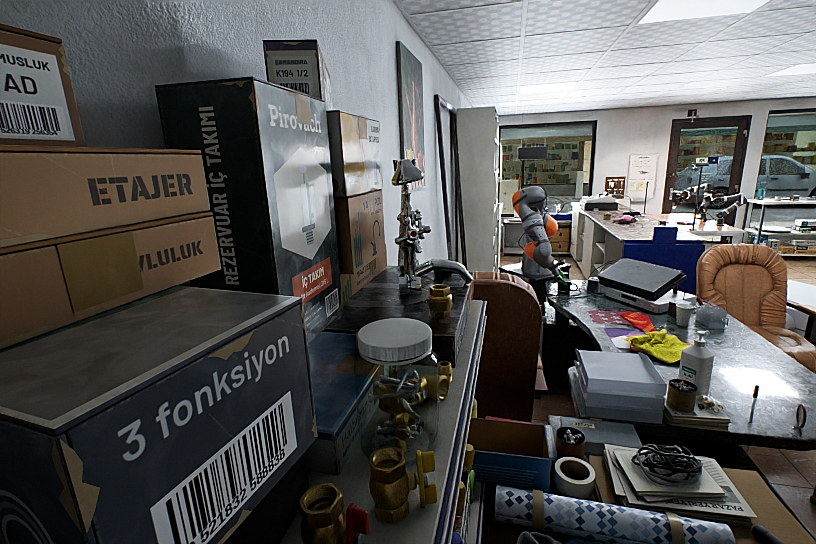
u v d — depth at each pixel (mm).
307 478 403
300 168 589
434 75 2869
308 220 616
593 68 3458
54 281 220
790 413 1468
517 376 1841
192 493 189
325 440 424
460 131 3896
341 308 750
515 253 7084
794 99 5984
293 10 1026
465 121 3863
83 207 235
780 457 2261
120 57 511
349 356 579
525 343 1743
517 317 1675
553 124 6883
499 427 1204
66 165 225
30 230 209
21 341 206
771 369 1765
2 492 161
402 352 410
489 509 1119
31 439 142
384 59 1755
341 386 502
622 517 932
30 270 209
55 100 256
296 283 584
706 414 1407
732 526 983
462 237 3868
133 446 161
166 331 213
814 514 1903
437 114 2895
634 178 6712
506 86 4189
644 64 3380
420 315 723
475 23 2209
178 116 505
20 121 239
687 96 5473
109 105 499
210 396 196
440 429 499
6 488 159
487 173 3936
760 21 2363
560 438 1259
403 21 2039
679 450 1085
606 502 1064
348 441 454
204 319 228
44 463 143
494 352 1781
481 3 1927
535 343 1743
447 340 636
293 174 569
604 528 929
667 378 1726
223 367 202
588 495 1095
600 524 932
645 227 4161
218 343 199
